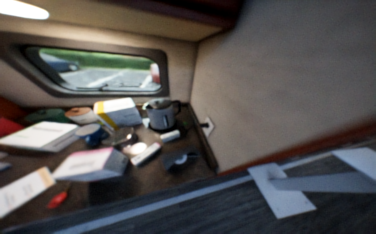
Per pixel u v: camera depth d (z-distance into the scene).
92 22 0.285
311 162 1.215
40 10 0.200
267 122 0.148
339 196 0.910
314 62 0.097
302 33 0.104
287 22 0.116
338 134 0.085
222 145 0.291
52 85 0.460
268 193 0.869
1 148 0.344
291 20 0.112
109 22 0.264
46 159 0.327
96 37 0.358
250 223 0.702
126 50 0.402
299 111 0.110
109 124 0.424
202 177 0.324
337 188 0.556
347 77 0.079
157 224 0.656
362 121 0.075
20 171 0.290
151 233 0.621
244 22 0.179
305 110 0.105
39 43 0.335
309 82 0.101
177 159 0.330
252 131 0.178
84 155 0.240
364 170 0.431
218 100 0.297
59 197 0.246
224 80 0.257
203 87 0.422
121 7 0.162
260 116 0.160
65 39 0.340
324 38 0.089
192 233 0.637
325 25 0.088
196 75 0.518
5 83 0.409
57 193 0.256
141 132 0.477
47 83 0.444
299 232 0.686
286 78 0.121
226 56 0.241
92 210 0.684
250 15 0.165
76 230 0.603
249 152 0.188
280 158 0.134
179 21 0.198
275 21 0.128
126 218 0.666
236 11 0.185
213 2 0.157
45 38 0.328
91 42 0.360
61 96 0.495
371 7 0.068
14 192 0.246
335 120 0.086
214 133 0.342
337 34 0.083
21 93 0.452
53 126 0.385
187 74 0.557
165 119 0.434
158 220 0.673
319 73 0.094
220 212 0.738
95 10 0.187
